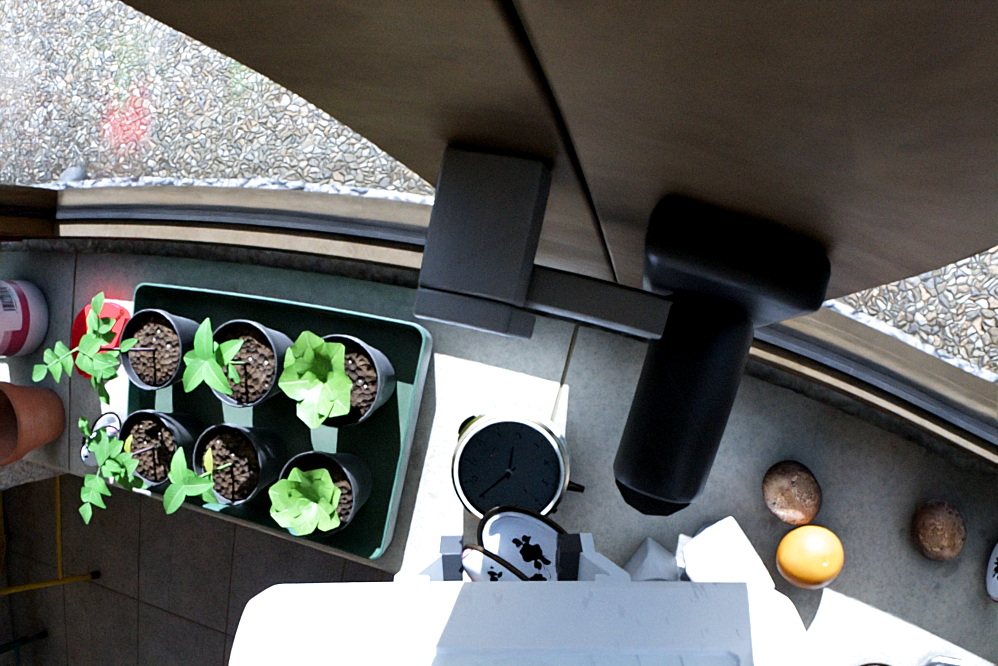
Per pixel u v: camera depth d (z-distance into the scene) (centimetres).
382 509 58.6
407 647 21.7
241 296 52.0
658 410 11.2
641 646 20.0
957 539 36.8
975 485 36.9
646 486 11.9
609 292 10.9
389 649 21.9
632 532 50.9
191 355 48.3
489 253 10.3
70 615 218.3
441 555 26.9
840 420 40.5
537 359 48.3
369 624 22.8
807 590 46.5
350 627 22.9
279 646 22.7
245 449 55.0
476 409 51.9
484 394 51.2
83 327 62.1
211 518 177.9
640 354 45.0
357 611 23.5
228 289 55.8
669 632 20.3
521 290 10.7
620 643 20.3
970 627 40.9
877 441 39.7
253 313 55.4
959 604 40.8
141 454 59.9
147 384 56.5
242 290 55.3
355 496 52.2
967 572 39.6
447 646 21.4
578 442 49.7
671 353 10.8
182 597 193.9
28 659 238.8
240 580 182.6
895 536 41.7
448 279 10.7
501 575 26.1
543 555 29.1
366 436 56.3
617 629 20.7
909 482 39.6
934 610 42.1
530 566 29.4
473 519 56.0
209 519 178.3
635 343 44.8
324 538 59.6
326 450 58.4
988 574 37.2
